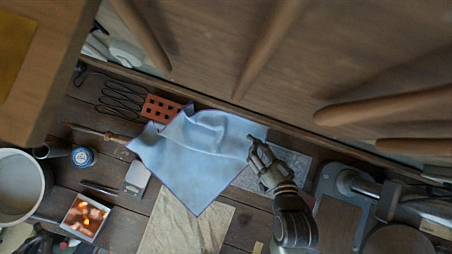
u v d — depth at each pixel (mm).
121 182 633
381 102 167
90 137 639
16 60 189
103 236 621
